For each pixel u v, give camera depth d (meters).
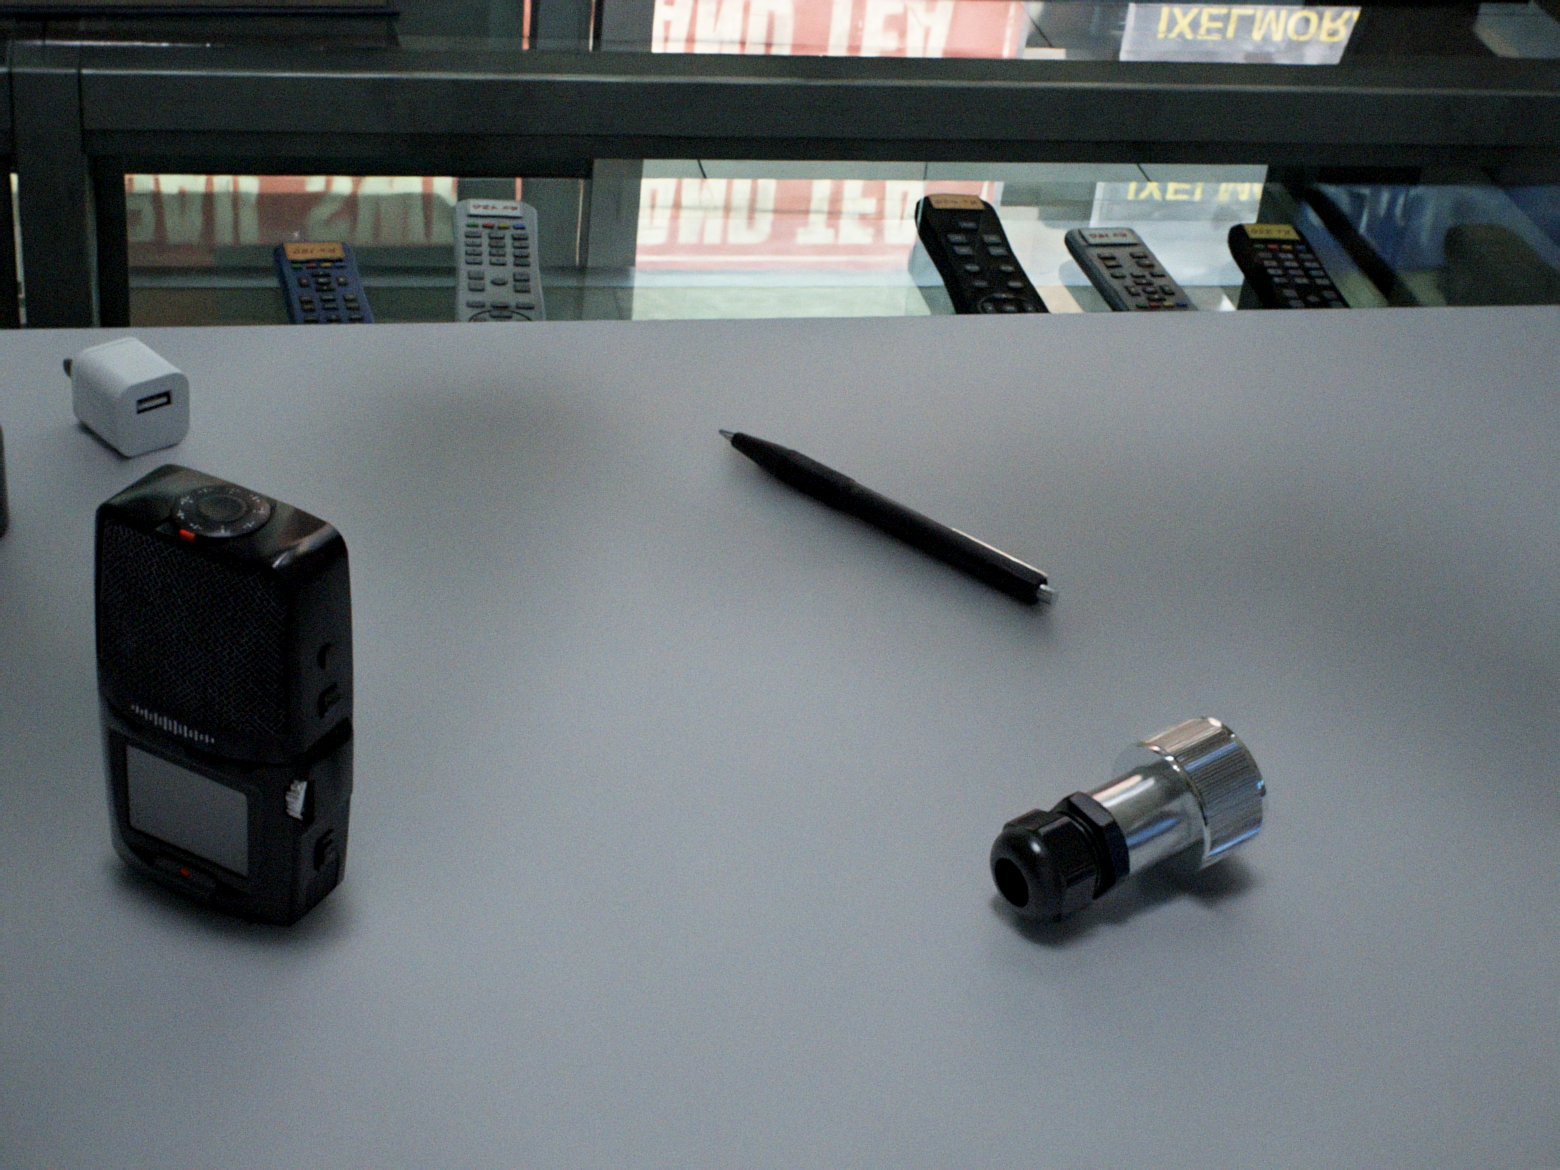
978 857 0.736
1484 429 0.978
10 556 0.812
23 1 1.014
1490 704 0.826
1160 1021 0.687
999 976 0.695
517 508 0.865
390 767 0.743
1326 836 0.761
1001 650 0.824
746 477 0.896
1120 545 0.883
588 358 0.954
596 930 0.694
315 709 0.645
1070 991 0.693
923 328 1.001
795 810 0.746
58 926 0.675
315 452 0.881
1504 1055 0.689
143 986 0.660
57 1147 0.612
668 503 0.877
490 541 0.846
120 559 0.638
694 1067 0.655
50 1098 0.625
